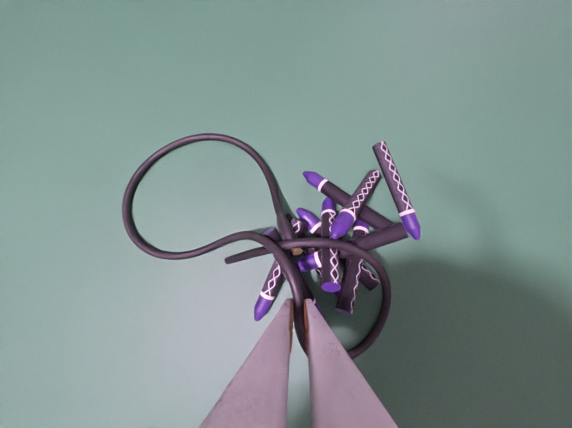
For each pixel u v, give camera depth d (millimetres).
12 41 311
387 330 202
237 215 235
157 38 291
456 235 213
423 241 215
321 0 281
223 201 239
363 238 185
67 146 269
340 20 273
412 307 204
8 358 225
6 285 241
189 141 251
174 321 219
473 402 186
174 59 282
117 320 224
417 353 197
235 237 204
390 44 261
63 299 232
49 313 231
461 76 245
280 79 263
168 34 291
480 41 252
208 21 290
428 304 204
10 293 238
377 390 194
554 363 187
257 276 221
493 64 245
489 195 218
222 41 281
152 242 237
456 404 187
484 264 206
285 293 216
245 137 252
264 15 284
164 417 203
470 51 250
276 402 78
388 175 219
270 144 248
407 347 198
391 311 205
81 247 242
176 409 204
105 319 225
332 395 80
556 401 182
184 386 207
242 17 286
